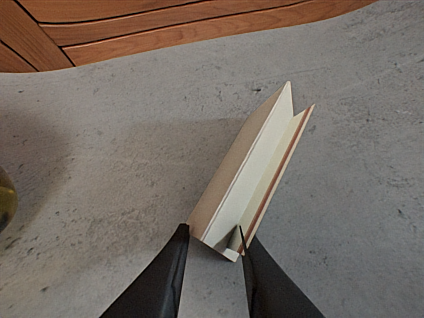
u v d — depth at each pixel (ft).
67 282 0.407
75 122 0.546
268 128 0.358
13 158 0.514
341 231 0.421
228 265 0.407
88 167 0.496
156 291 0.215
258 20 0.895
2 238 0.445
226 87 0.567
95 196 0.469
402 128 0.501
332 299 0.379
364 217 0.429
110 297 0.393
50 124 0.548
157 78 0.589
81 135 0.530
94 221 0.449
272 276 0.236
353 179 0.460
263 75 0.578
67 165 0.501
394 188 0.449
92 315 0.385
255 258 0.268
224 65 0.597
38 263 0.423
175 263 0.261
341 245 0.411
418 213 0.430
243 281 0.396
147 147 0.510
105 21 0.772
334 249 0.409
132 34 0.841
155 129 0.528
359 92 0.546
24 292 0.408
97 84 0.591
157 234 0.434
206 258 0.414
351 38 0.619
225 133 0.515
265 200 0.327
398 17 0.629
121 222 0.446
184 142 0.511
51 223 0.450
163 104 0.555
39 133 0.538
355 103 0.533
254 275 0.242
